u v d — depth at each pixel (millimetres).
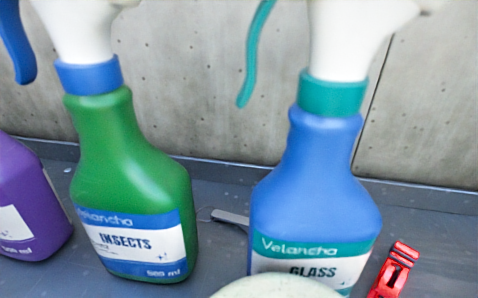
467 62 240
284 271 187
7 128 401
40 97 355
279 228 165
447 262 263
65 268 255
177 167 205
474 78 246
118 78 158
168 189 187
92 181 179
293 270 185
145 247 206
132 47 292
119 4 126
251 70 126
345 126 132
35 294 235
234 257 266
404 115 277
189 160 347
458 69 244
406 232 293
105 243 212
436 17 226
